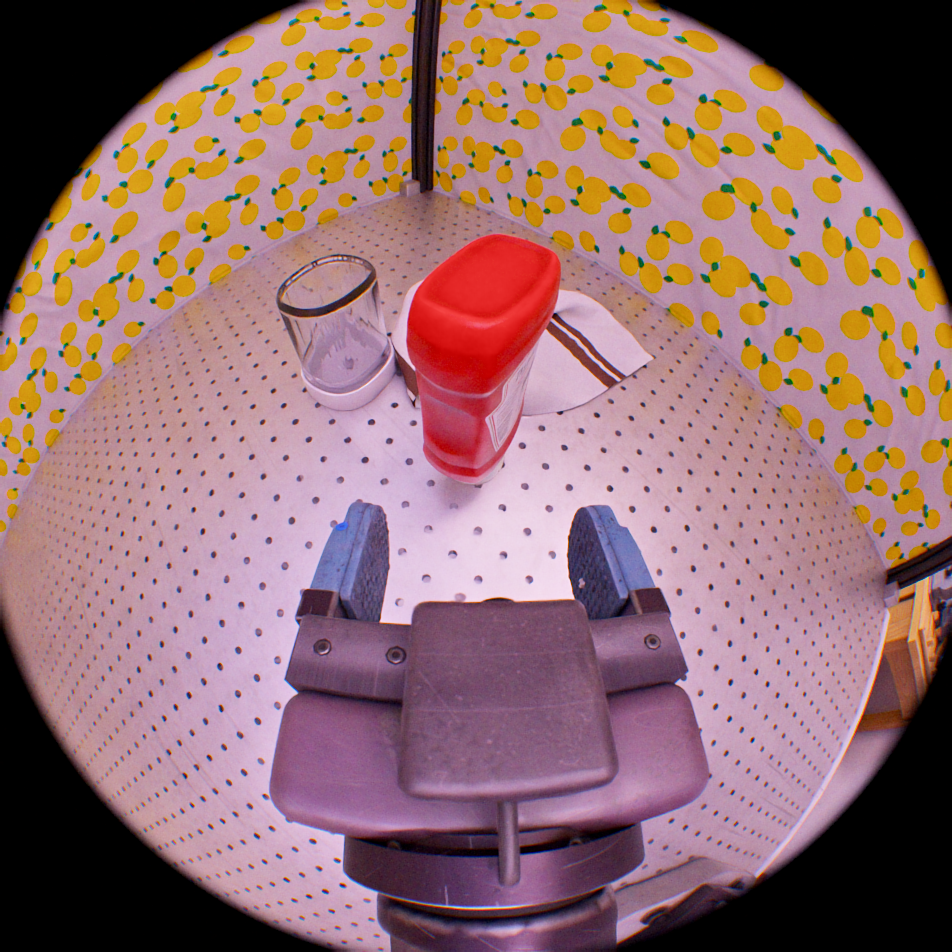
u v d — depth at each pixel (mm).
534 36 171
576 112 258
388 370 292
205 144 195
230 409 283
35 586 149
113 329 273
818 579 244
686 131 194
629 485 277
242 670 189
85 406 273
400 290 365
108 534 211
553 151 328
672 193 272
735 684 203
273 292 362
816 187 128
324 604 85
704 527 264
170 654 181
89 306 212
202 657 187
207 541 228
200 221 288
